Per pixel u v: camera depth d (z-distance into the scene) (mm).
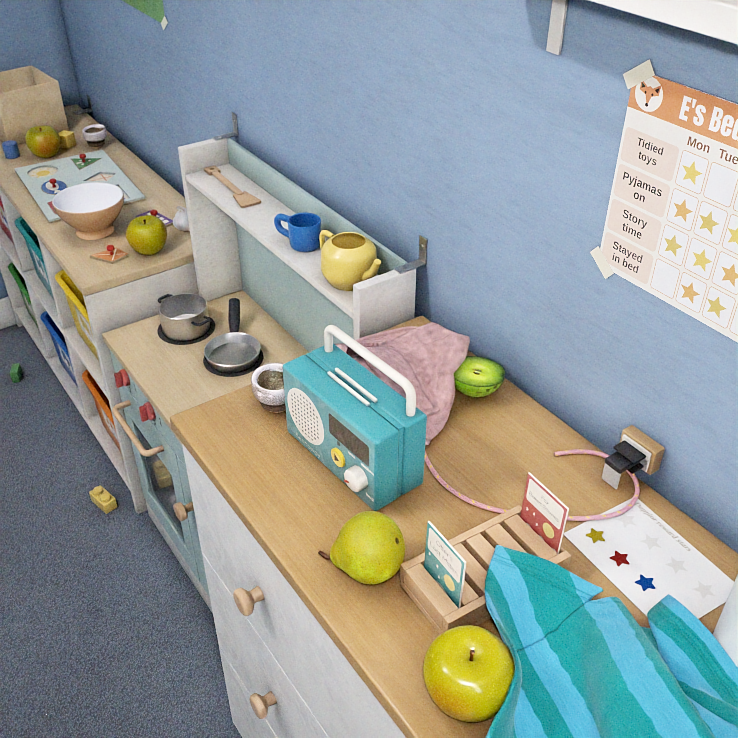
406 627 796
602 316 937
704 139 750
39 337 2388
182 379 1514
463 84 994
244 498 928
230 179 1524
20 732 1528
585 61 832
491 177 1011
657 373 898
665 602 796
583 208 904
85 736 1523
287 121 1387
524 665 757
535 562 813
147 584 1791
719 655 742
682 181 785
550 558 825
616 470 923
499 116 962
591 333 961
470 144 1022
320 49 1227
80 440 2149
